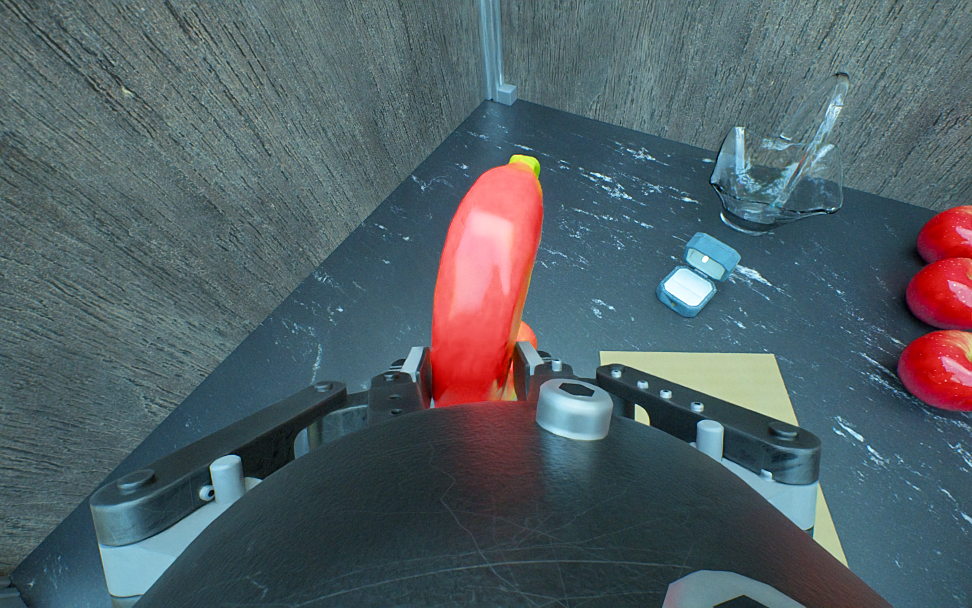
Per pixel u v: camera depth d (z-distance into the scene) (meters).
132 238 0.384
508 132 0.753
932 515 0.387
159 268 0.416
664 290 0.519
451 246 0.130
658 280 0.552
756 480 0.077
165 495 0.069
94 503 0.066
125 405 0.442
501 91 0.784
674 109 0.669
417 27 0.586
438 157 0.726
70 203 0.336
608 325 0.520
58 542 0.422
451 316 0.132
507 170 0.145
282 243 0.534
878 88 0.519
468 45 0.703
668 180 0.657
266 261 0.524
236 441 0.085
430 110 0.685
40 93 0.297
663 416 0.099
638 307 0.531
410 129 0.660
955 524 0.382
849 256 0.554
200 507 0.076
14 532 0.398
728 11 0.538
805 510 0.076
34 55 0.288
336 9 0.469
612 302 0.538
